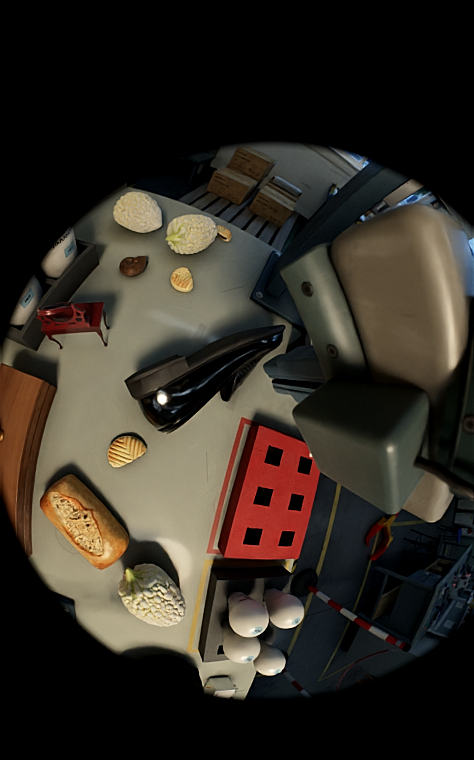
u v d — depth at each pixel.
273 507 0.312
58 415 0.197
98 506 0.200
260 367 0.372
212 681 0.209
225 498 0.313
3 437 0.118
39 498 0.164
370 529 1.741
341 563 1.505
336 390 0.058
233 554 0.269
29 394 0.145
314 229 0.236
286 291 0.415
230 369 0.267
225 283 0.352
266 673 0.184
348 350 0.055
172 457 0.280
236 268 0.369
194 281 0.320
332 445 0.052
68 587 0.155
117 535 0.200
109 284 0.239
